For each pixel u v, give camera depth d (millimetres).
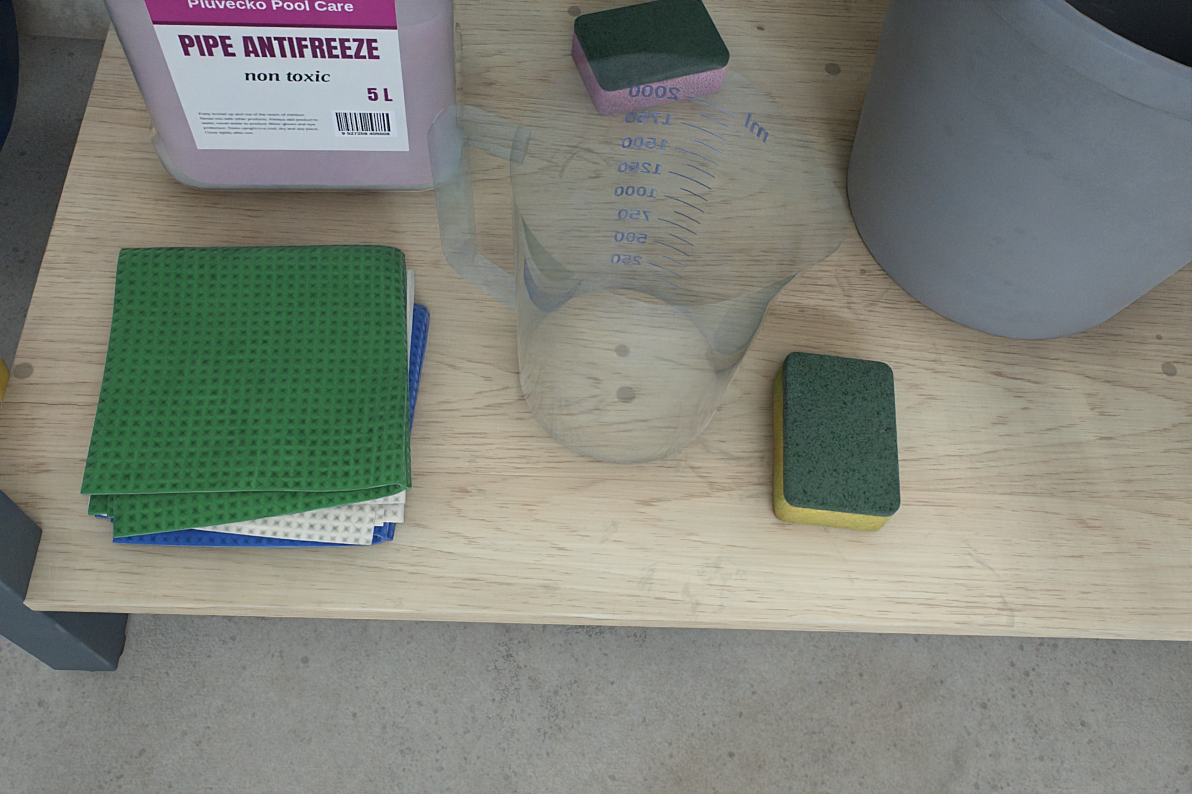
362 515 555
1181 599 610
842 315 676
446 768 689
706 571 590
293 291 585
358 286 590
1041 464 641
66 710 683
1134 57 441
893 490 588
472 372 632
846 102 759
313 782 678
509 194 694
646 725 714
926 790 712
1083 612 601
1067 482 637
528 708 711
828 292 683
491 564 580
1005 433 648
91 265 640
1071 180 525
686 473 616
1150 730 745
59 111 896
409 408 603
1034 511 626
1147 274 599
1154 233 548
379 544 579
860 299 683
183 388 553
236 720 690
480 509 594
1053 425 654
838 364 621
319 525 551
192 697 694
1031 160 528
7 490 573
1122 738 741
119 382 550
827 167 730
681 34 729
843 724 727
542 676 722
